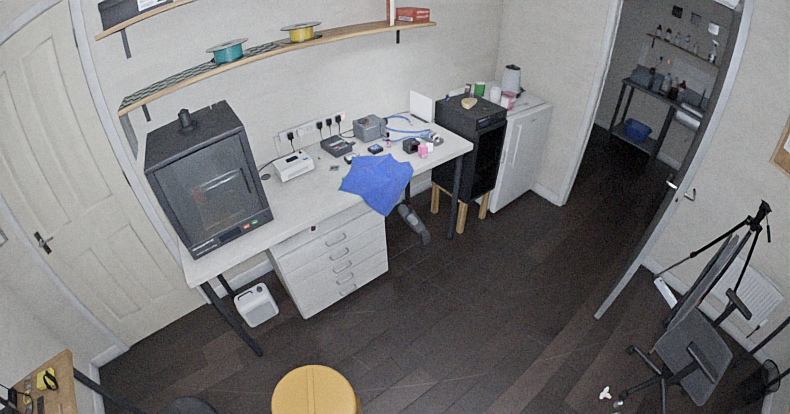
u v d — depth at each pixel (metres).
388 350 1.695
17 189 0.635
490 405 1.459
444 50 2.024
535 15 1.946
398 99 2.027
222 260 1.137
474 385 1.545
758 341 1.341
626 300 1.902
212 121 1.043
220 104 1.172
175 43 0.982
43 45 0.496
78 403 0.898
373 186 1.481
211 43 1.100
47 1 0.391
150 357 1.477
